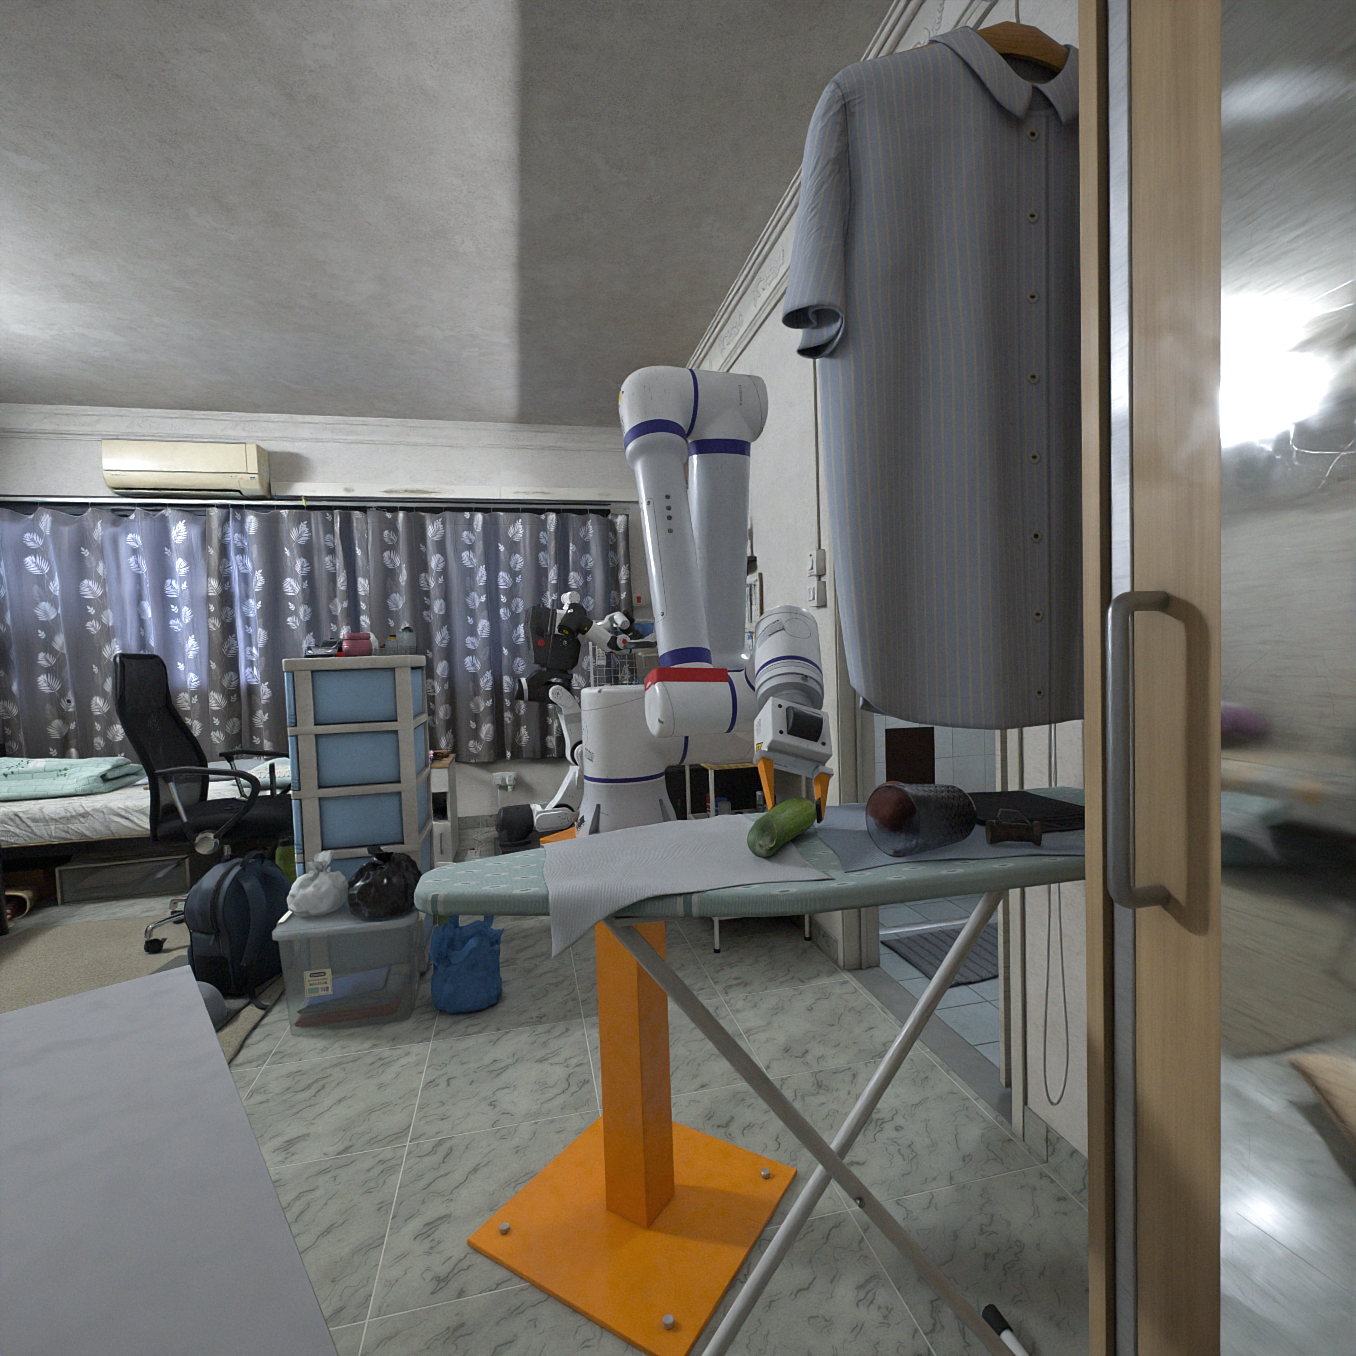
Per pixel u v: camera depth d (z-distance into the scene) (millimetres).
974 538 723
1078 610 787
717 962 2512
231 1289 289
